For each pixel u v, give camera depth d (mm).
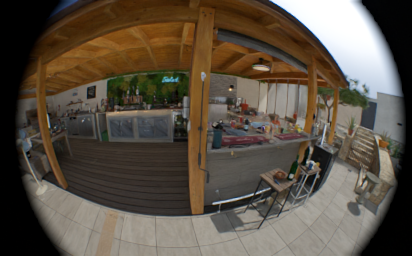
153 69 3773
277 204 1414
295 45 1091
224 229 1097
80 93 2755
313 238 568
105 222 712
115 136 3062
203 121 1050
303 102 5783
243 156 1423
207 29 841
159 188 1726
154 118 3301
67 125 2370
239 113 3263
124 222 877
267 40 1057
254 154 1462
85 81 3032
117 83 3329
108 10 353
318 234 580
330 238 403
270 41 1059
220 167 1380
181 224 1130
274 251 640
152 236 842
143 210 1201
